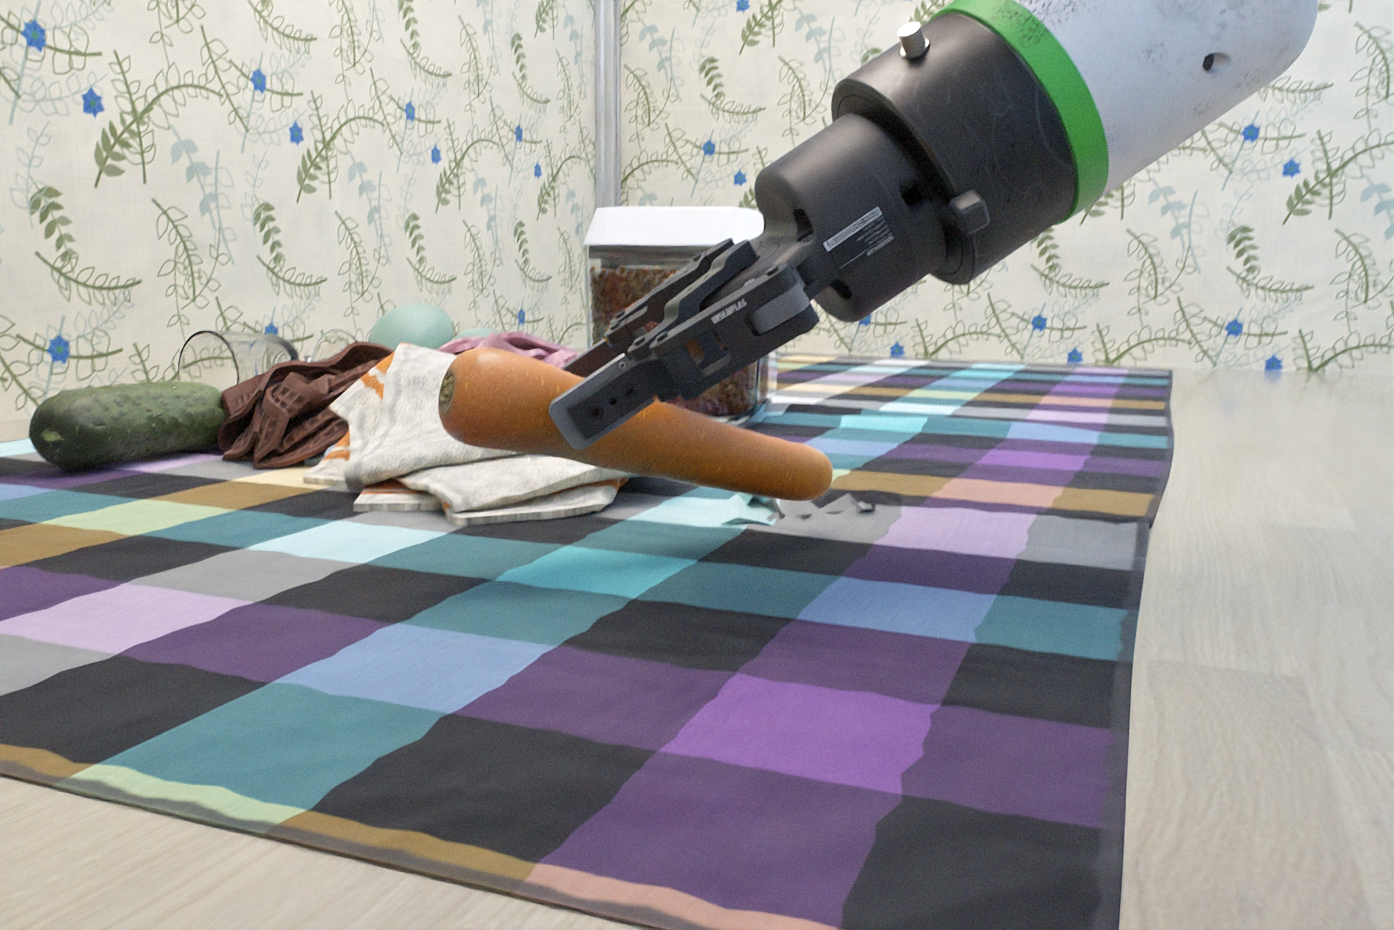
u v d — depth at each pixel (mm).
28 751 305
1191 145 1524
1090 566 506
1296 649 400
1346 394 1233
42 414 677
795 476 533
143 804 276
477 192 1516
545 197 1677
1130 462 779
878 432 907
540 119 1649
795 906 235
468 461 633
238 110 1129
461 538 544
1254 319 1527
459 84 1462
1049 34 455
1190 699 353
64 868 248
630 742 314
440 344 921
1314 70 1460
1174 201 1541
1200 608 448
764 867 250
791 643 398
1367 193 1459
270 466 718
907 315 1694
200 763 298
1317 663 386
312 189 1232
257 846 258
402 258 1381
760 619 425
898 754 309
